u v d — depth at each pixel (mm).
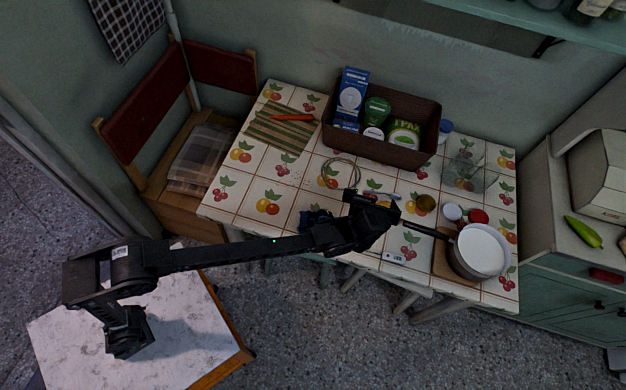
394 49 1104
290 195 1090
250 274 1698
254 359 1512
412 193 1146
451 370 1579
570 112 1119
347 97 1174
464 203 1149
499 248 991
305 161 1163
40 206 1753
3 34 718
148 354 926
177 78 1304
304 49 1202
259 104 1269
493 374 1590
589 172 1022
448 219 1100
